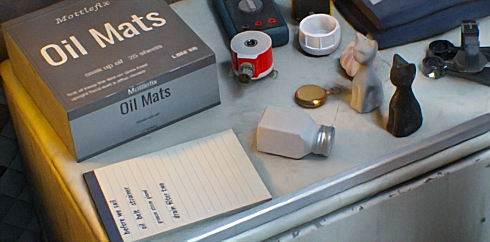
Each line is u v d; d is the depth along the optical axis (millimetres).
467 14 1752
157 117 1624
